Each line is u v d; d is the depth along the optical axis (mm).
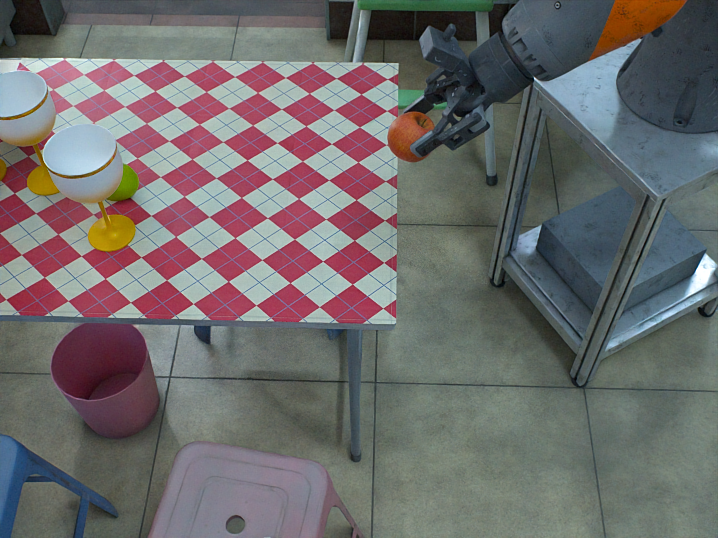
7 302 1299
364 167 1462
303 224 1386
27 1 2728
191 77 1609
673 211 2341
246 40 2808
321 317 1276
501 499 1849
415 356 2069
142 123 1534
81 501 1665
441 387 2017
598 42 944
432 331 2112
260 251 1353
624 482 1869
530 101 1683
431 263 2241
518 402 1991
